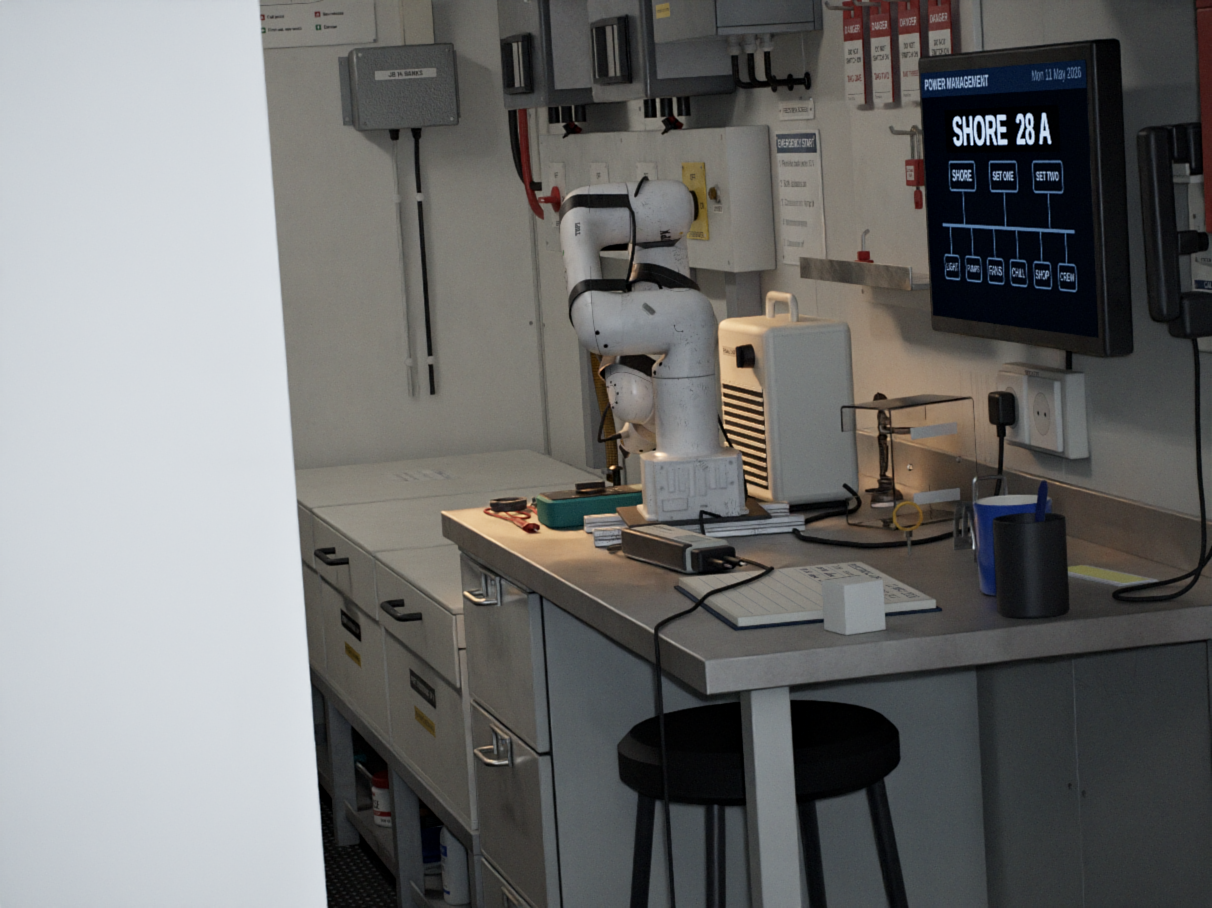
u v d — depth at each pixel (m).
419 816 4.953
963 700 3.967
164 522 1.490
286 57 6.155
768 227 4.708
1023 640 3.025
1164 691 3.443
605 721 3.847
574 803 3.847
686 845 3.890
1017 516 3.114
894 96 4.097
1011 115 3.432
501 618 3.981
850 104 4.229
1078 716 3.696
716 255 4.781
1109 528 3.483
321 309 6.221
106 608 1.486
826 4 4.182
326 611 5.516
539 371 6.344
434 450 6.307
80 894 1.496
